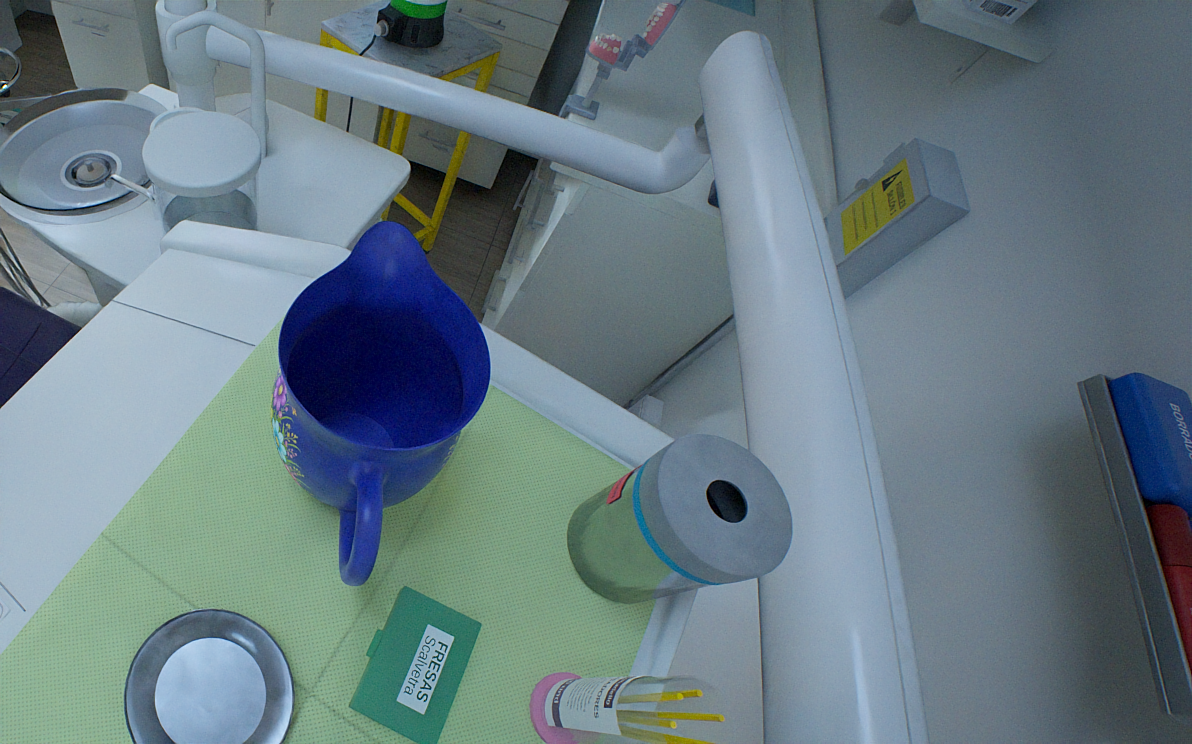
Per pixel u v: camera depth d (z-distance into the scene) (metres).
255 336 0.385
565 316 1.199
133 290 0.476
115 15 1.859
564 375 0.368
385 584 0.310
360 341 0.313
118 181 0.732
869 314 0.667
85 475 0.351
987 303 0.509
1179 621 0.267
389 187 0.800
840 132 0.869
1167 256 0.371
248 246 0.448
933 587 0.460
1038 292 0.461
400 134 1.283
